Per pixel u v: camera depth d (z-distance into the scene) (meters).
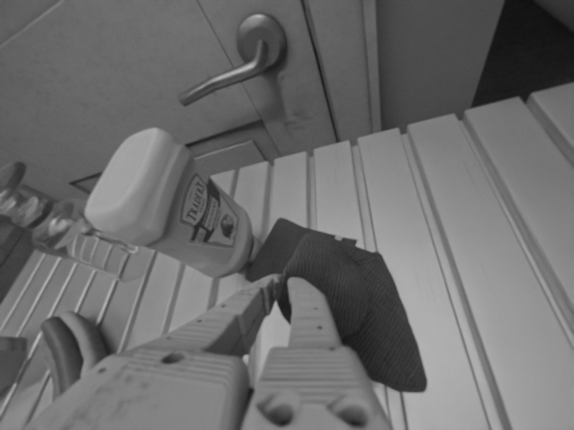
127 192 0.118
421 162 0.228
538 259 0.166
